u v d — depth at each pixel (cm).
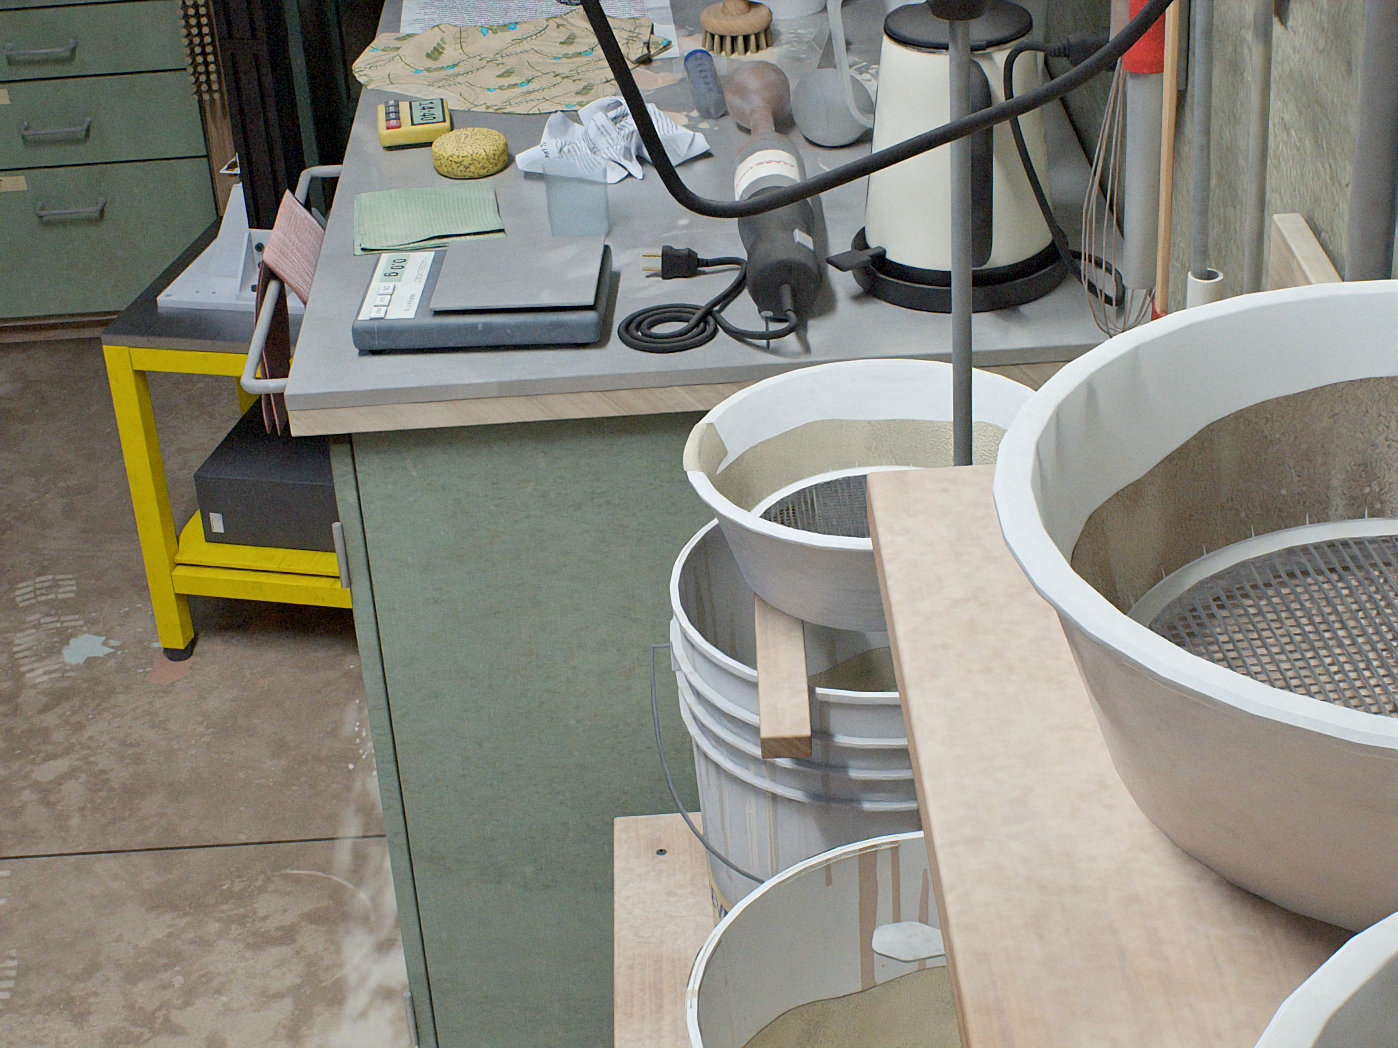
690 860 205.1
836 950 148.2
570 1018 229.3
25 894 280.9
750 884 173.8
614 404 196.0
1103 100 219.2
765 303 199.3
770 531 157.8
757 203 98.4
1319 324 78.5
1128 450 76.0
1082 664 67.8
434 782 215.5
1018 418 72.3
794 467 177.3
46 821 293.0
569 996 228.0
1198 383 77.6
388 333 197.9
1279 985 62.9
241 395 338.7
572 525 203.1
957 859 68.2
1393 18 111.0
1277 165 156.7
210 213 394.8
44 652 325.8
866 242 205.5
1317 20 144.5
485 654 209.1
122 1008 262.9
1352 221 116.8
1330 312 78.5
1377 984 50.6
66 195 392.5
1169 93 158.2
